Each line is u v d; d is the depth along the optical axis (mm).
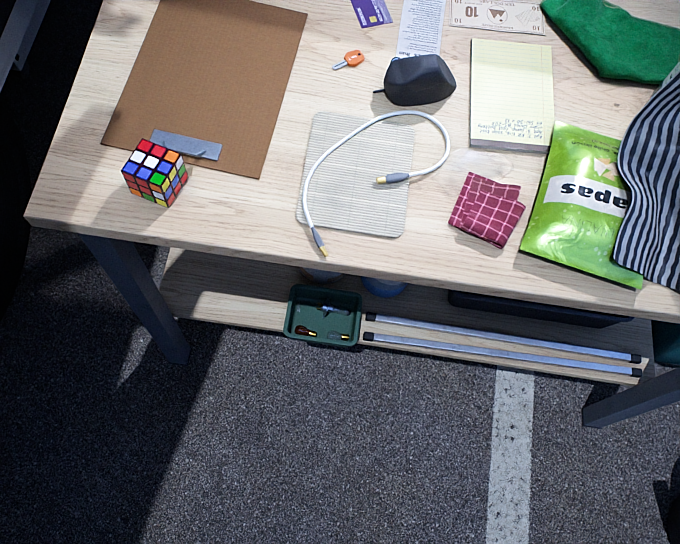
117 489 1518
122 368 1631
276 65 971
